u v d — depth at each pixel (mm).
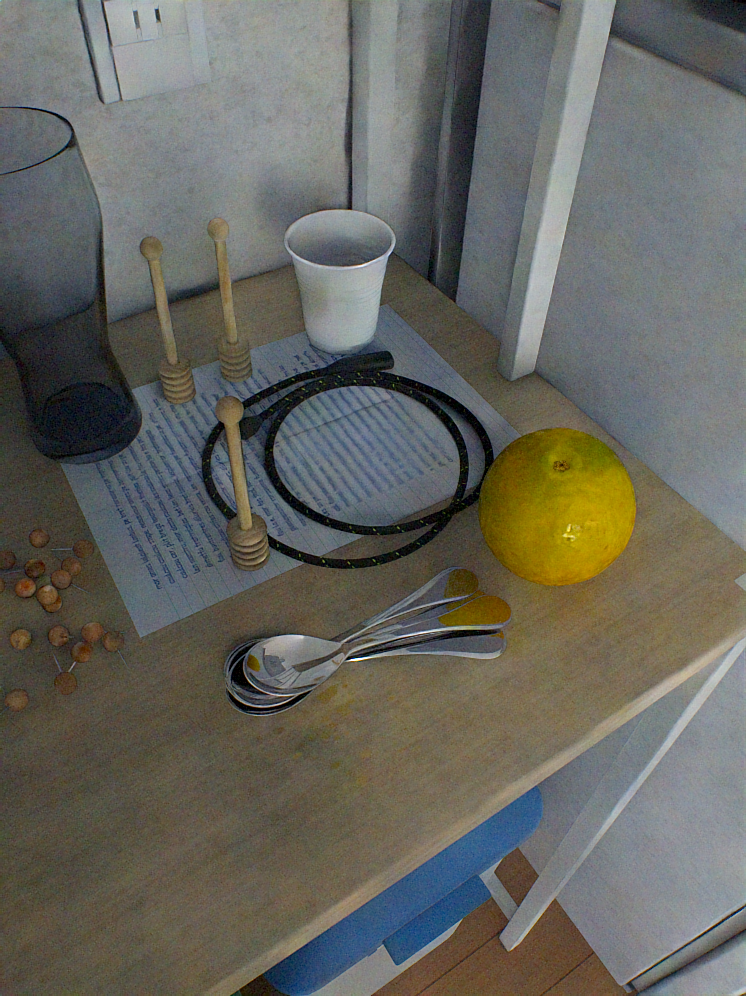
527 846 1063
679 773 679
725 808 641
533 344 499
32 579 401
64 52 431
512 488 363
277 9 480
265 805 329
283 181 564
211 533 424
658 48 416
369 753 345
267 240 590
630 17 422
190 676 367
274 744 346
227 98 500
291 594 399
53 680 364
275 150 544
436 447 472
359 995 928
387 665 374
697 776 657
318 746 346
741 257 426
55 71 435
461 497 440
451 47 489
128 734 347
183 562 410
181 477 450
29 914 298
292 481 450
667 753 682
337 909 304
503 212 580
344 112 554
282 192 569
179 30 449
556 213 428
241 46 483
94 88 452
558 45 366
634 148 457
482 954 1048
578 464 361
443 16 547
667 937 820
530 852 1063
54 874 308
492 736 352
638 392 536
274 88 513
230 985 288
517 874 1118
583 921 1000
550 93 383
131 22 433
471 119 621
